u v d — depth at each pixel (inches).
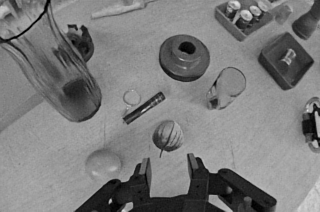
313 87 14.40
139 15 15.58
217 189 5.60
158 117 12.50
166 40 13.78
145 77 13.46
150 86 13.24
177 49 12.64
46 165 10.84
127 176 11.06
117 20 15.25
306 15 14.76
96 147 11.54
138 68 13.69
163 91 13.17
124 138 11.87
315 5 13.37
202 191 4.53
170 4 16.34
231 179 5.15
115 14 15.07
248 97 13.48
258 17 15.52
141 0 14.94
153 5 16.15
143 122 12.31
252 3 16.44
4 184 10.04
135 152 11.61
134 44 14.43
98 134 11.83
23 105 11.00
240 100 13.34
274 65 14.64
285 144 12.36
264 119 12.94
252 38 15.64
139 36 14.74
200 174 5.73
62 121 11.94
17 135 11.31
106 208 4.98
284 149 12.22
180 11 16.08
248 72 14.27
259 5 14.61
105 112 12.38
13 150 10.92
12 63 13.13
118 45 14.31
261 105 13.33
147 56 14.10
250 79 14.05
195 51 12.69
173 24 15.43
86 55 13.11
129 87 13.11
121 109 12.52
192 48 13.31
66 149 11.33
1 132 11.25
